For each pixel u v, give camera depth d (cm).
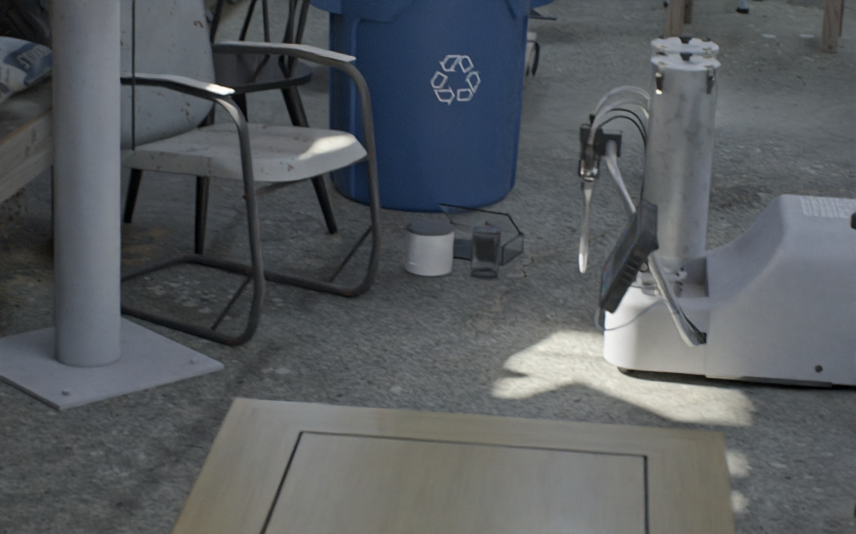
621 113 772.5
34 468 453.6
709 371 514.1
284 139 545.5
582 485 336.1
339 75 648.4
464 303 565.9
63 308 505.1
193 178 670.8
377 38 631.5
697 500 332.3
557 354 531.5
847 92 817.7
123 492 443.6
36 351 516.5
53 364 508.7
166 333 535.6
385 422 357.9
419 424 357.6
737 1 986.4
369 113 551.3
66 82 489.4
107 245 501.5
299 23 597.4
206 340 531.9
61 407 484.7
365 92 550.2
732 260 534.0
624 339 515.0
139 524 429.2
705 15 951.9
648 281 535.5
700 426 489.8
